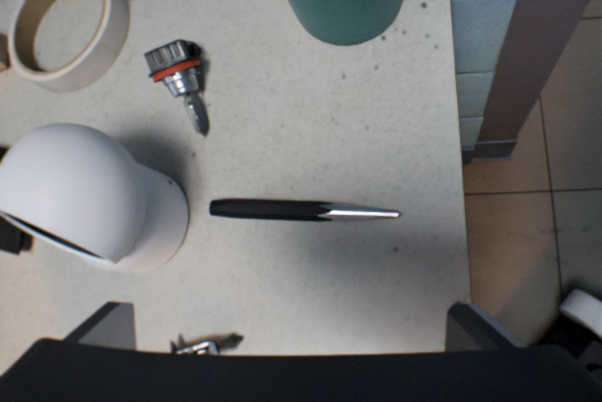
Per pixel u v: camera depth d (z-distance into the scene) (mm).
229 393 71
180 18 350
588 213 1109
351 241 291
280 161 310
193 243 303
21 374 65
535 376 78
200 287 294
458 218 287
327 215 287
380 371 80
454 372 80
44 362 70
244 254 297
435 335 271
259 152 314
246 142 317
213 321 288
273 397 71
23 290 307
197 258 300
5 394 61
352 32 309
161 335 289
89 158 223
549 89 1202
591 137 1156
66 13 365
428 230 287
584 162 1142
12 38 338
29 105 347
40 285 307
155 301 295
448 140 301
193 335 287
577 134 1162
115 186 227
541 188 1137
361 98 315
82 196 214
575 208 1116
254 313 286
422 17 326
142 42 348
